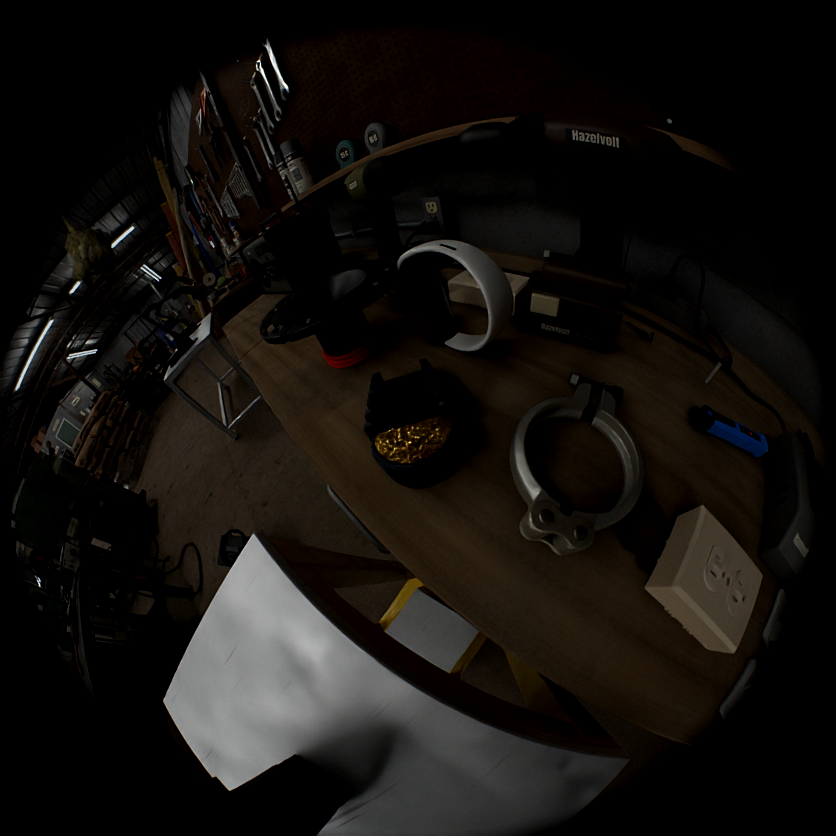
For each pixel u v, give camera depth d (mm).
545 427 190
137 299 4516
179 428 2190
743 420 115
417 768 54
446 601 138
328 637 116
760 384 115
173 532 1340
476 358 251
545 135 74
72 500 642
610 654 84
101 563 516
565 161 89
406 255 187
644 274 249
